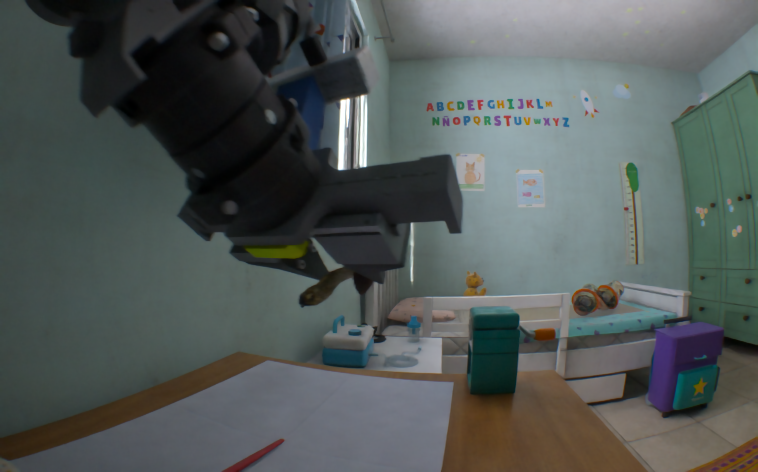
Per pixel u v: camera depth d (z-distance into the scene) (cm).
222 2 12.4
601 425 23.8
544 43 217.3
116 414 23.1
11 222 18.5
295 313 82.6
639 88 215.5
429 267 233.0
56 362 21.3
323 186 16.3
